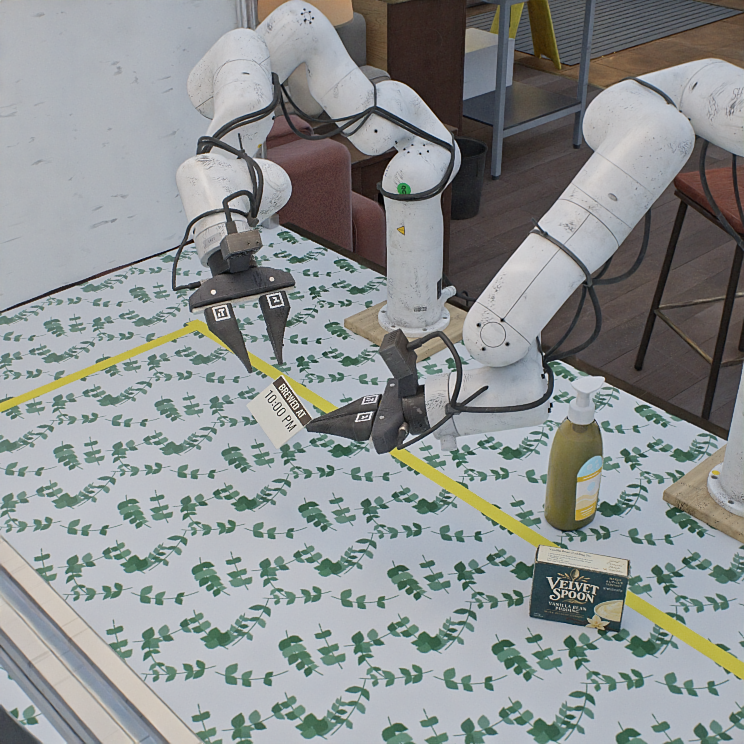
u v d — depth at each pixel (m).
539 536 1.443
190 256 2.160
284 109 1.739
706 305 3.717
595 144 1.211
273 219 2.257
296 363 1.816
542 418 1.206
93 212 2.043
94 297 2.019
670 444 1.614
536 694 1.218
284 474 1.561
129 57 1.962
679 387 3.287
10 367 1.813
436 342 1.836
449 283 1.953
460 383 1.189
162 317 1.952
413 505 1.500
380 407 1.255
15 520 1.480
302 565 1.399
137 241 2.131
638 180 1.135
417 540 1.438
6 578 0.486
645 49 6.308
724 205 2.828
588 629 1.300
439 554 1.415
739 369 3.371
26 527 1.467
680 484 1.506
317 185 2.792
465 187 4.245
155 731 0.411
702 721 1.184
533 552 1.416
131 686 0.428
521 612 1.325
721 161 4.829
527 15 6.962
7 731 0.427
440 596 1.350
